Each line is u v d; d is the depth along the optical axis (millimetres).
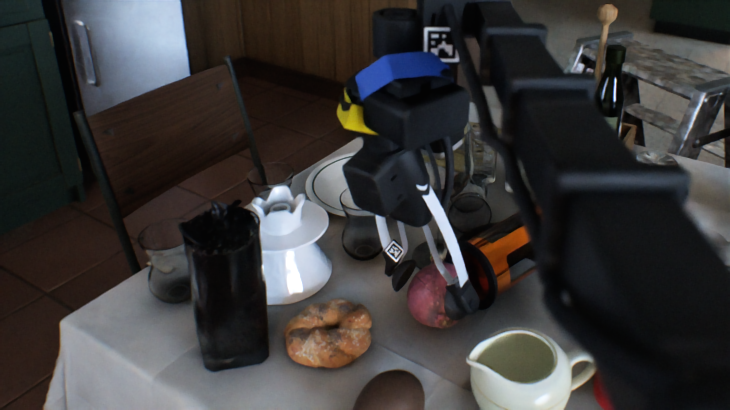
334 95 3094
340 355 617
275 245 685
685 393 133
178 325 668
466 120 497
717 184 1008
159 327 663
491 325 689
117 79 2211
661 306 171
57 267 1844
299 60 3153
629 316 171
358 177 520
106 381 647
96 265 1864
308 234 707
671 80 1456
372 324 683
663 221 211
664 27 4516
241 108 1289
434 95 470
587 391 611
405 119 446
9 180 1914
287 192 738
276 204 725
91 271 1836
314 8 2984
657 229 206
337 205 880
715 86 1379
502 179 990
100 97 2167
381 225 647
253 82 3298
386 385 537
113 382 640
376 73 474
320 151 2605
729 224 900
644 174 229
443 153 589
